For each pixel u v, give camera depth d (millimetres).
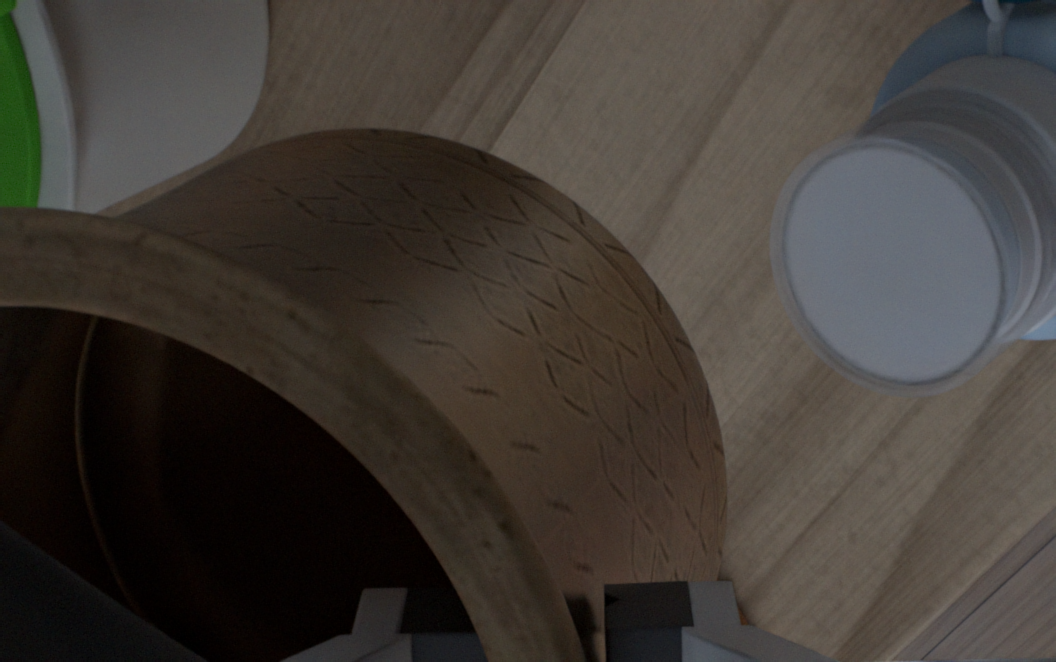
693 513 285
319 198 260
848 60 561
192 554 334
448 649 230
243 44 651
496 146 637
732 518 652
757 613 663
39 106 578
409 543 324
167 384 324
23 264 215
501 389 244
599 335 271
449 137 645
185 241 211
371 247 250
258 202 256
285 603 334
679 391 285
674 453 279
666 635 231
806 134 578
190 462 328
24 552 85
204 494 330
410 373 231
